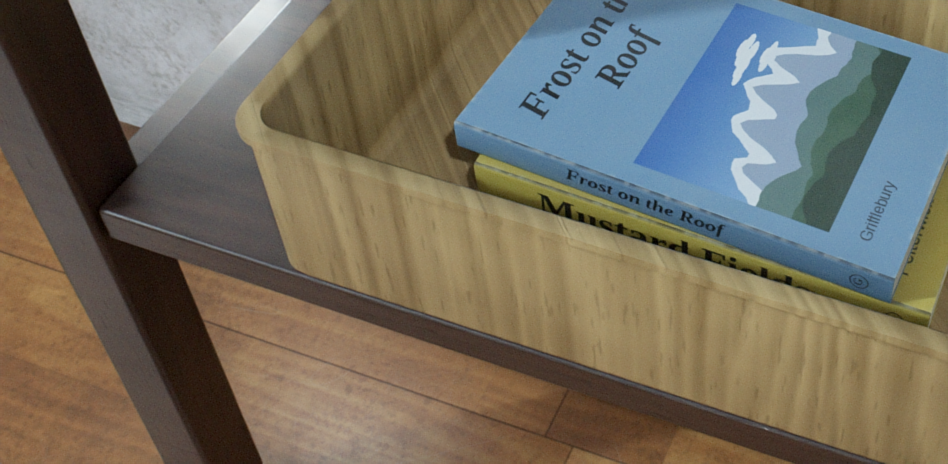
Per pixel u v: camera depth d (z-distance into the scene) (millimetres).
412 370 854
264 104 498
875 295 498
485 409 837
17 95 518
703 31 582
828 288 507
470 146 541
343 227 509
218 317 876
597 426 832
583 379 528
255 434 816
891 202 516
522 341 522
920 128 546
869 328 439
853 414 480
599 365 515
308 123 530
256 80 629
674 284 463
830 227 505
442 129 604
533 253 479
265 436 815
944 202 537
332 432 819
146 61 933
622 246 458
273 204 517
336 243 519
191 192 577
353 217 502
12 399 824
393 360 859
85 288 612
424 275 513
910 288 505
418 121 607
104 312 623
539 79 555
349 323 878
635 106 547
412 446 815
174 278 638
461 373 855
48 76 522
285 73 510
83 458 798
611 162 524
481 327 525
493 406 838
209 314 877
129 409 824
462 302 517
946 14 627
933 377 449
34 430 810
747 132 539
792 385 480
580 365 525
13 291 882
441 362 860
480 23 656
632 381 520
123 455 801
